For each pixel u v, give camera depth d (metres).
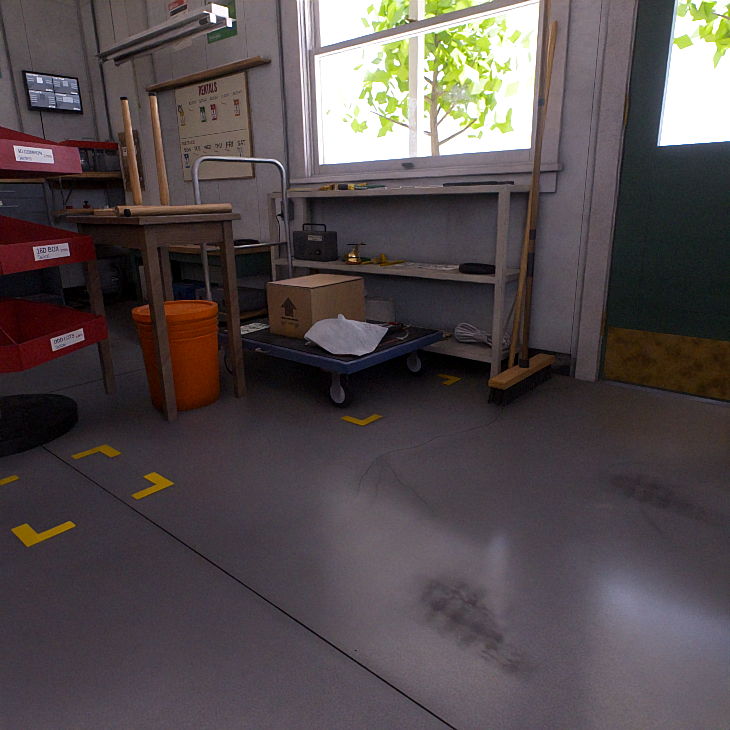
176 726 0.838
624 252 2.144
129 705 0.874
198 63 3.538
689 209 1.970
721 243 1.929
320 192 2.704
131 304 4.348
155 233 1.844
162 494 1.505
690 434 1.801
